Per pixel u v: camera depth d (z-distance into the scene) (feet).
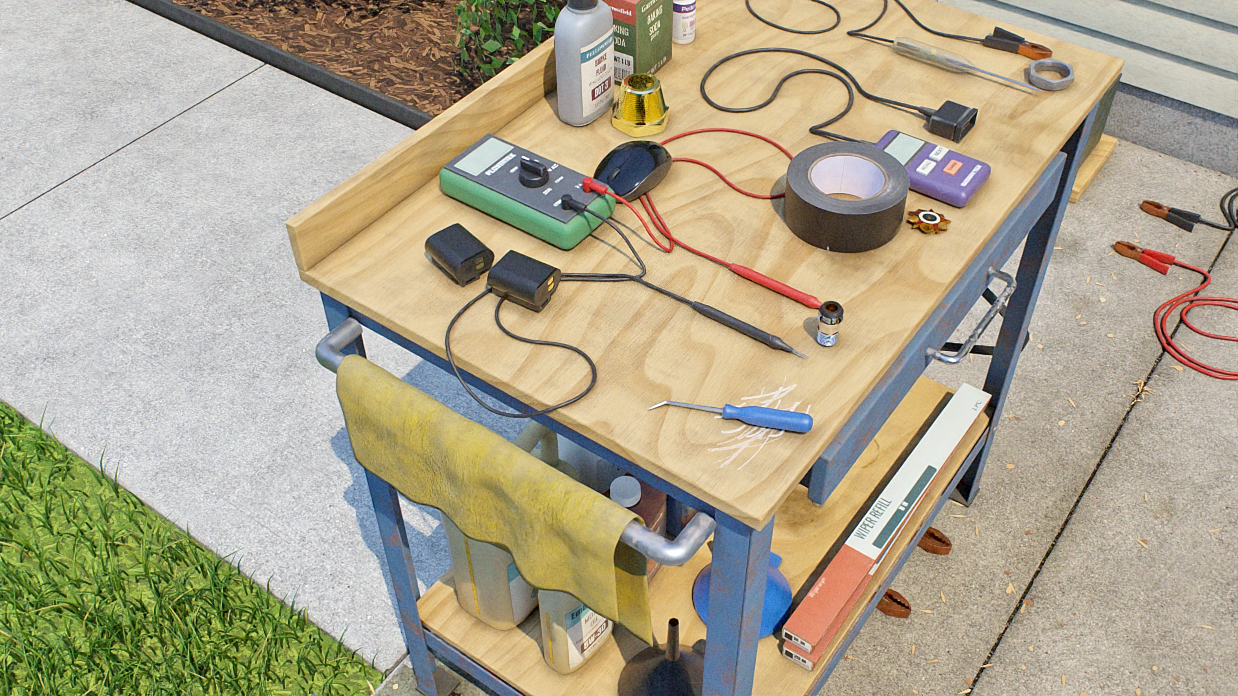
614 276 4.031
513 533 3.879
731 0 5.348
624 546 3.755
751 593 3.720
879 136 4.602
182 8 10.664
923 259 4.095
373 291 4.005
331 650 6.177
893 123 4.662
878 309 3.921
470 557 5.187
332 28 10.633
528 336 3.846
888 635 6.283
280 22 10.670
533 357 3.779
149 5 10.927
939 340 4.321
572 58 4.442
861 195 4.328
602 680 5.333
